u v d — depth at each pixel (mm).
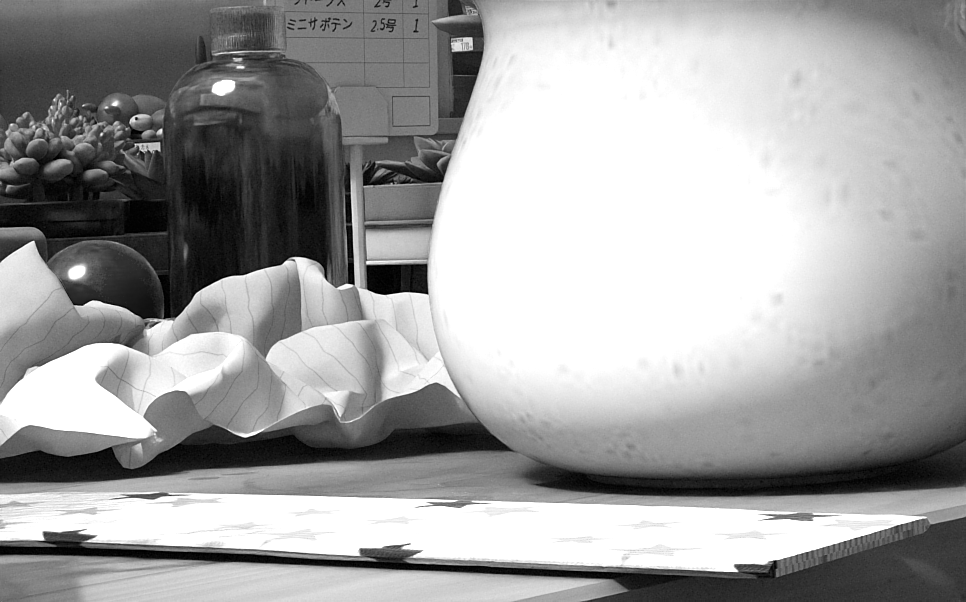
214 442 744
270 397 710
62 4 5019
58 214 1383
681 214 570
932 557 545
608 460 596
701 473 593
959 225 581
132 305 982
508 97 603
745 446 581
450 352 616
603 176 578
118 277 981
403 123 1407
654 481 609
